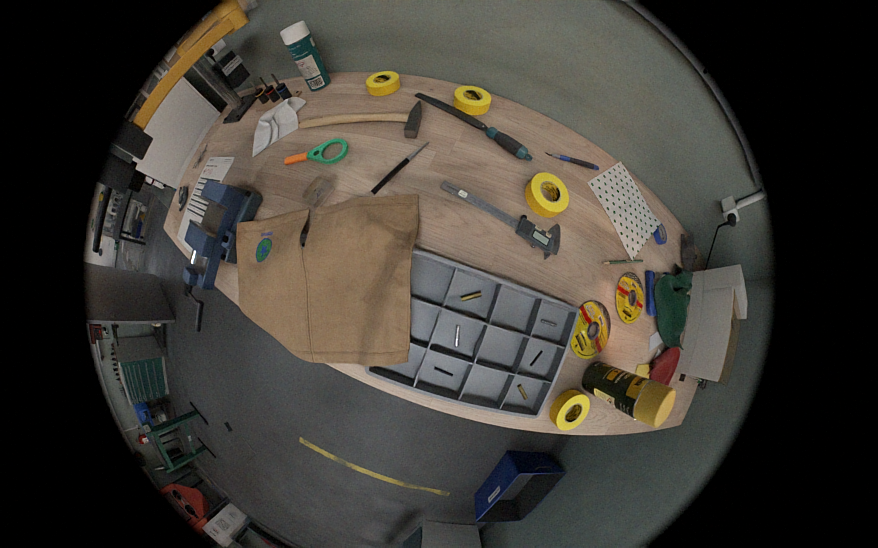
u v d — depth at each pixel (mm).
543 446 1116
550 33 159
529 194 336
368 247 335
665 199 347
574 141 369
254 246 349
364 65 376
